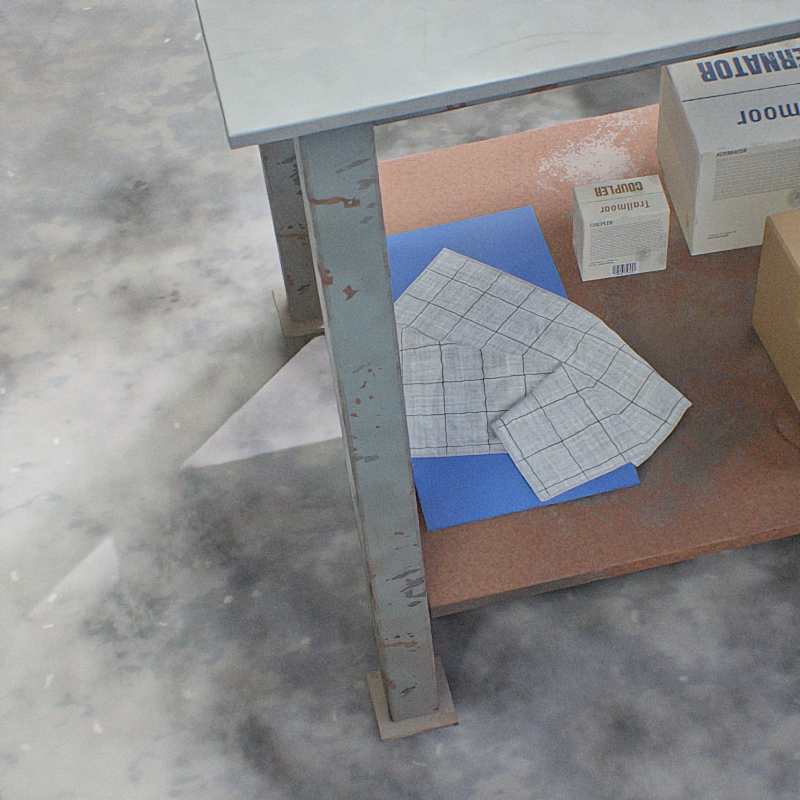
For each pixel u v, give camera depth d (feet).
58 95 7.792
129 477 6.393
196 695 5.791
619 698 5.660
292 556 6.114
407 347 5.757
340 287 3.968
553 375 5.594
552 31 3.472
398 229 6.177
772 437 5.467
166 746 5.679
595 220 5.720
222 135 7.537
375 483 4.591
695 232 5.890
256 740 5.667
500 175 6.309
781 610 5.821
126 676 5.859
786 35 3.686
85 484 6.389
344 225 3.815
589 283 5.941
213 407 6.573
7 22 8.154
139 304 6.941
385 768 5.567
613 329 5.802
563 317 5.822
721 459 5.429
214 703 5.766
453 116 7.498
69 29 8.085
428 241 6.109
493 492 5.401
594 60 3.408
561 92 7.541
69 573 6.143
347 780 5.551
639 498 5.360
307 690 5.770
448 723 5.630
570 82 3.655
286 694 5.767
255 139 3.370
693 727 5.573
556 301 5.877
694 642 5.769
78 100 7.760
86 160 7.504
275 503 6.266
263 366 6.683
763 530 5.251
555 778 5.499
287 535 6.173
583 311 5.843
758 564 5.942
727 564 5.952
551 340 5.768
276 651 5.874
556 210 6.174
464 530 5.336
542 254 6.026
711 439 5.481
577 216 5.835
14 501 6.365
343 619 5.933
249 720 5.716
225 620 5.968
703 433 5.499
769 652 5.724
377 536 4.786
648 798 5.431
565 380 5.586
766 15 3.451
